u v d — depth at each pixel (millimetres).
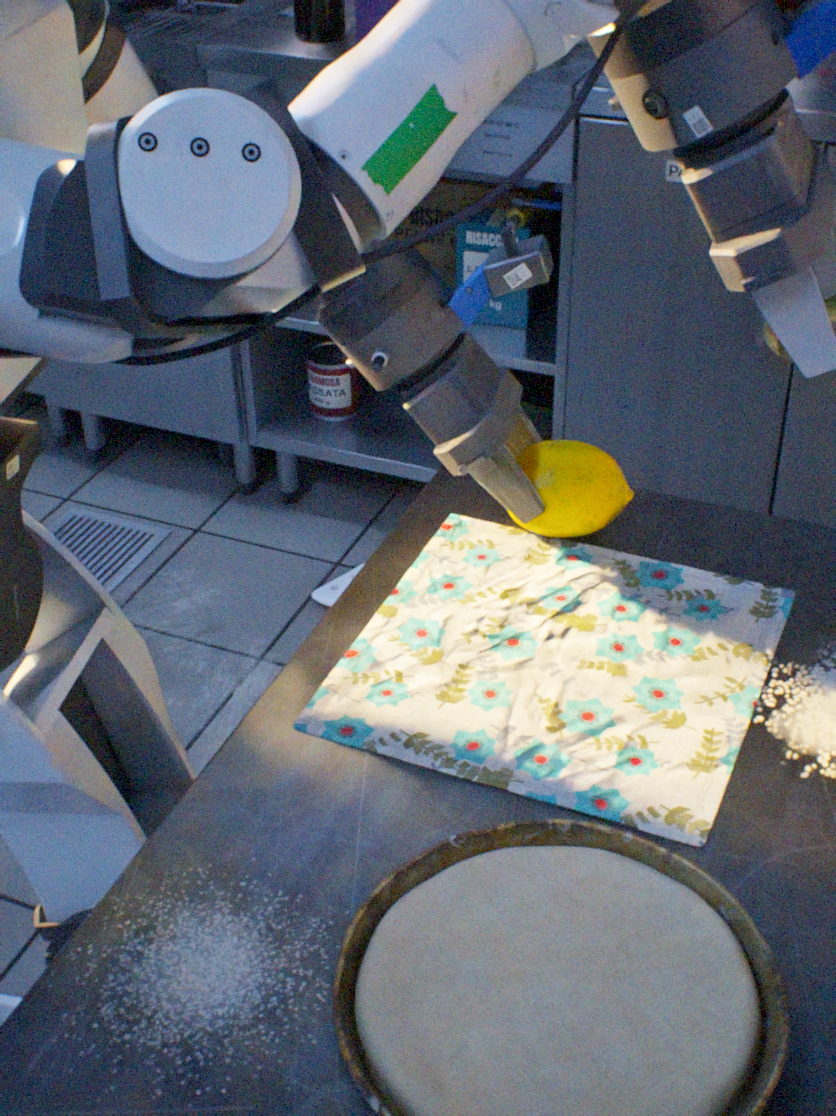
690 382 2208
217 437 2669
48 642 1094
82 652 1021
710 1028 696
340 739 891
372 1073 690
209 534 2702
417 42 627
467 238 2391
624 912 758
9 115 772
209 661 2384
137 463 2919
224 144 579
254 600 2524
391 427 2663
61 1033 716
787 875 794
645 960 731
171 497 2810
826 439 2168
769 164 692
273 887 793
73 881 1066
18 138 787
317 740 892
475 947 739
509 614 995
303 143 602
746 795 846
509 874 780
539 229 2413
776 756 874
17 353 646
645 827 824
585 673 940
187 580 2577
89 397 2746
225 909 781
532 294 2445
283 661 2382
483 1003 711
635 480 2345
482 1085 672
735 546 1061
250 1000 731
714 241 726
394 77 622
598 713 906
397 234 2678
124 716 1087
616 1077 675
